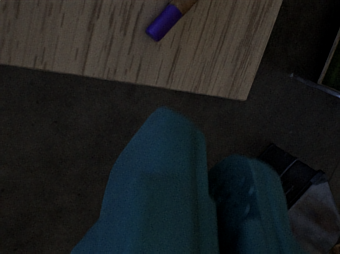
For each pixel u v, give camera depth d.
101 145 1.376
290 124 1.960
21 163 1.232
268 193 0.074
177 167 0.062
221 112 1.638
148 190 0.053
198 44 0.239
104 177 1.450
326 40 1.816
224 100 1.615
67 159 1.323
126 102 1.352
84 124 1.298
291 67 1.760
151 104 1.416
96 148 1.370
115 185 0.076
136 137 0.081
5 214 1.283
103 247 0.052
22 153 1.218
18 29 0.177
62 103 1.219
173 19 0.209
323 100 2.033
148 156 0.067
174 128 0.070
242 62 0.267
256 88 1.692
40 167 1.278
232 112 1.676
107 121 1.344
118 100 1.330
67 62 0.198
